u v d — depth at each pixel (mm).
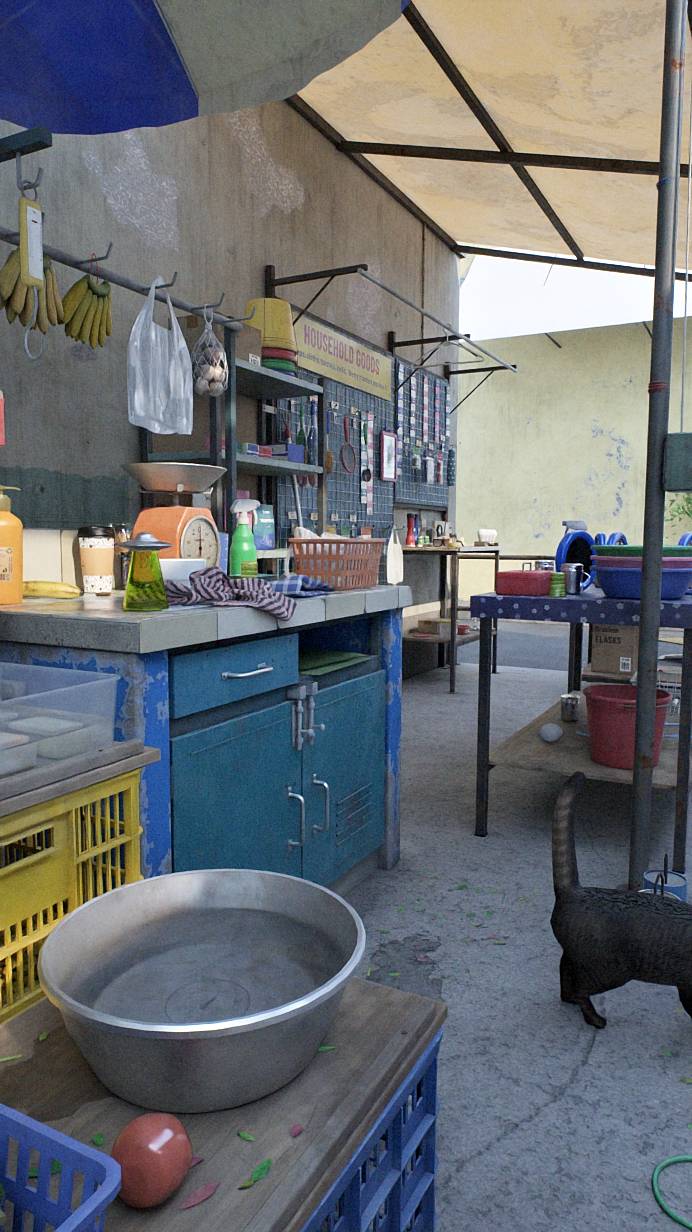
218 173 3335
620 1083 1387
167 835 1413
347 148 4142
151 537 1461
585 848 2439
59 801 949
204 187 3261
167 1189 617
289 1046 732
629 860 2128
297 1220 626
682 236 4249
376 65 3188
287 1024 719
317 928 934
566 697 3060
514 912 2020
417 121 3667
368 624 2227
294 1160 682
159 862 1398
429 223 5213
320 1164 660
